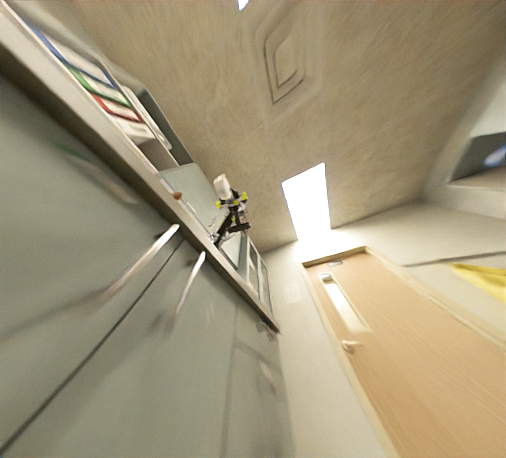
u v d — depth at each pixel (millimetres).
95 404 159
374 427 985
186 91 1378
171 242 299
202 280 349
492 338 1117
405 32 1280
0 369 132
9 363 134
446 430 987
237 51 1259
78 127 223
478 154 1384
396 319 1316
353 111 1476
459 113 1570
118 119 753
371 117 1512
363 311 1431
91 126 221
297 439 1062
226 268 432
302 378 1217
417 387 1080
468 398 1028
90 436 156
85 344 160
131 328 192
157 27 1227
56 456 143
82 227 186
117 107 793
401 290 1450
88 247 183
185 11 1190
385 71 1362
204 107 1431
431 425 1002
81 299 165
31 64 202
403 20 1254
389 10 1227
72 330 156
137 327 198
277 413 490
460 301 1236
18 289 143
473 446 955
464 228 1618
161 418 200
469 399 1026
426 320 1265
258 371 456
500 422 979
